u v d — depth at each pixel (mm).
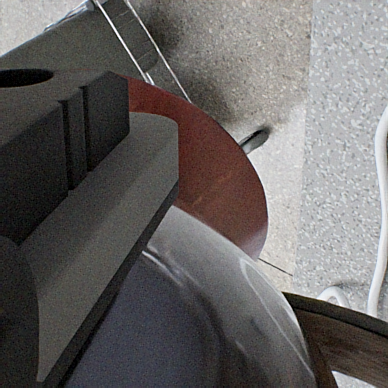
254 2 1661
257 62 1759
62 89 56
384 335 102
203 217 100
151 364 64
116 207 54
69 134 54
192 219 93
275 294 93
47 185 51
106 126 62
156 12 1875
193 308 73
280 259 2121
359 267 603
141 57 1719
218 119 1957
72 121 55
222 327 74
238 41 1759
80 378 59
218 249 89
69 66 1609
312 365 85
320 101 532
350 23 478
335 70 508
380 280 583
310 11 1578
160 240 80
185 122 128
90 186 57
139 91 127
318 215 600
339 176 561
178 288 74
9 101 53
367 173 542
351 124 526
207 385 66
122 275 57
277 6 1627
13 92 56
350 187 560
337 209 582
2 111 51
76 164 56
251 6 1673
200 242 87
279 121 1823
